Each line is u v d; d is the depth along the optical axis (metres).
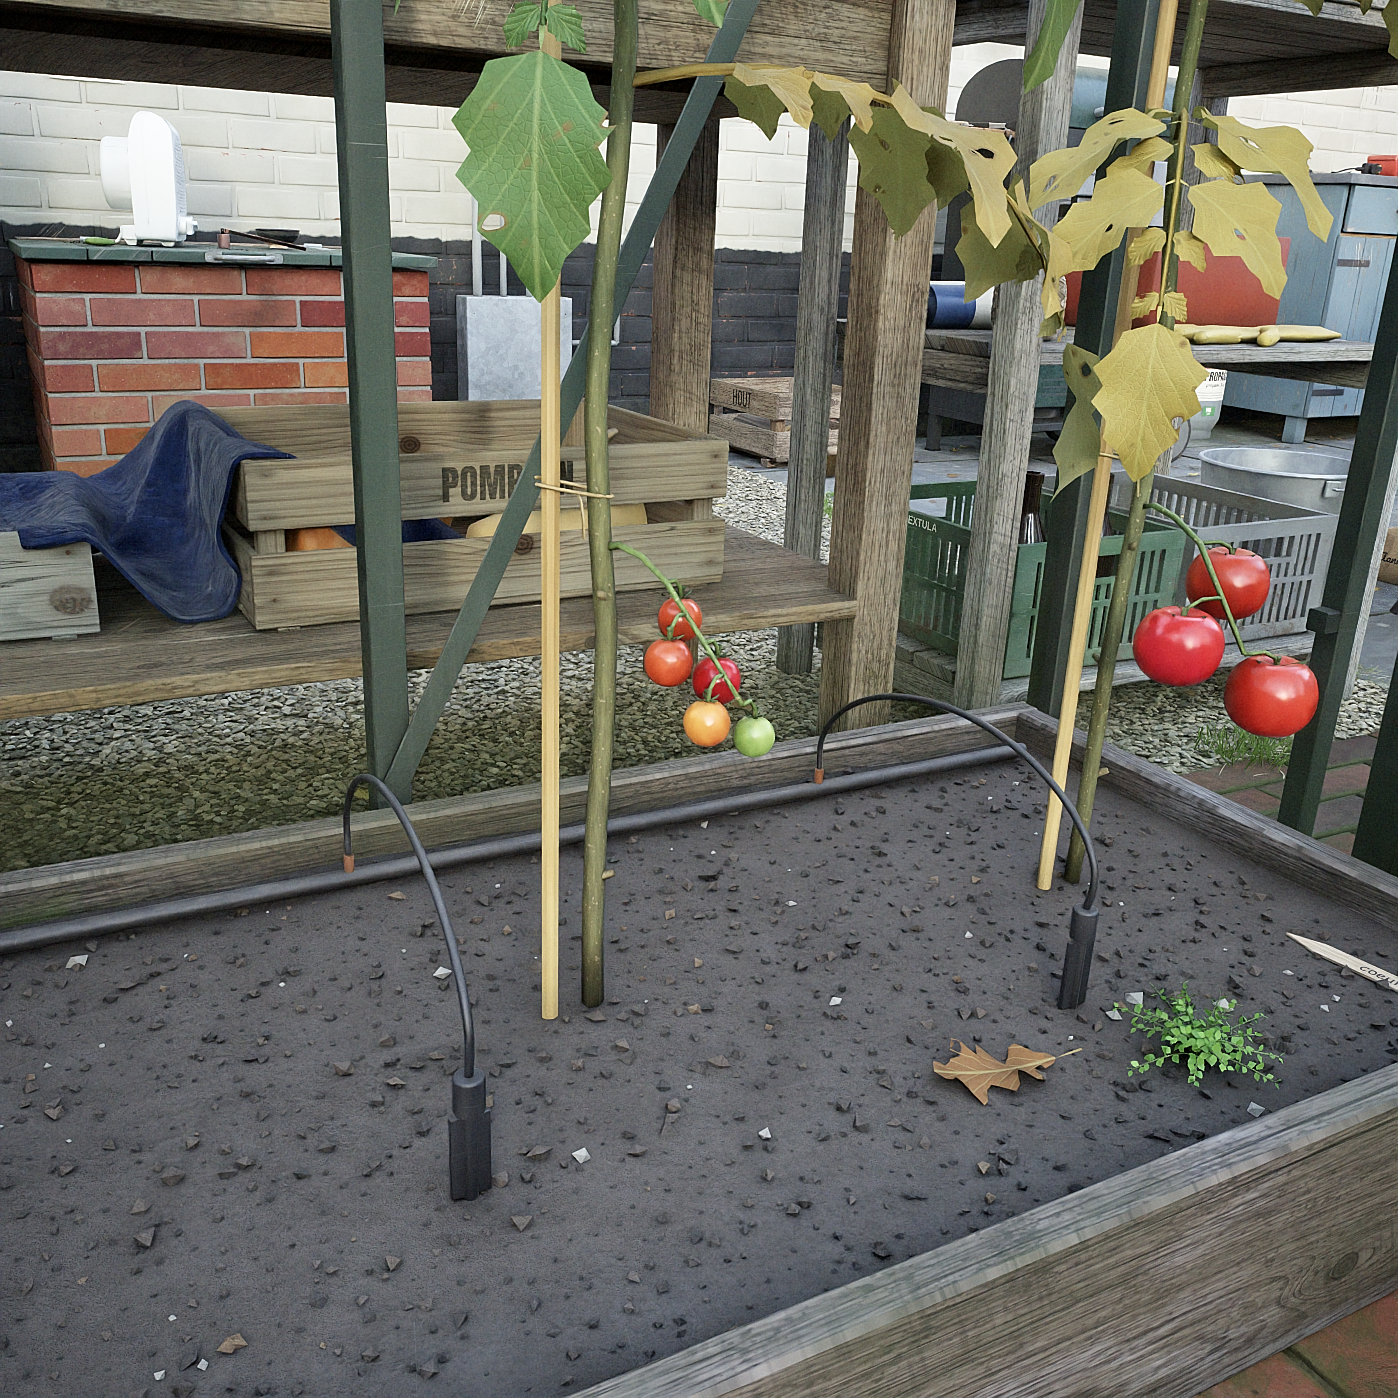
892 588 1.448
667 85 1.253
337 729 1.674
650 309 3.688
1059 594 1.433
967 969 0.927
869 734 1.273
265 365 2.759
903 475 1.407
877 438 1.375
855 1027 0.856
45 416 2.683
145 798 1.445
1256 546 1.962
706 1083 0.792
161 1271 0.638
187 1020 0.834
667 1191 0.701
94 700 1.084
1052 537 1.432
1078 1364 0.678
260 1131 0.737
